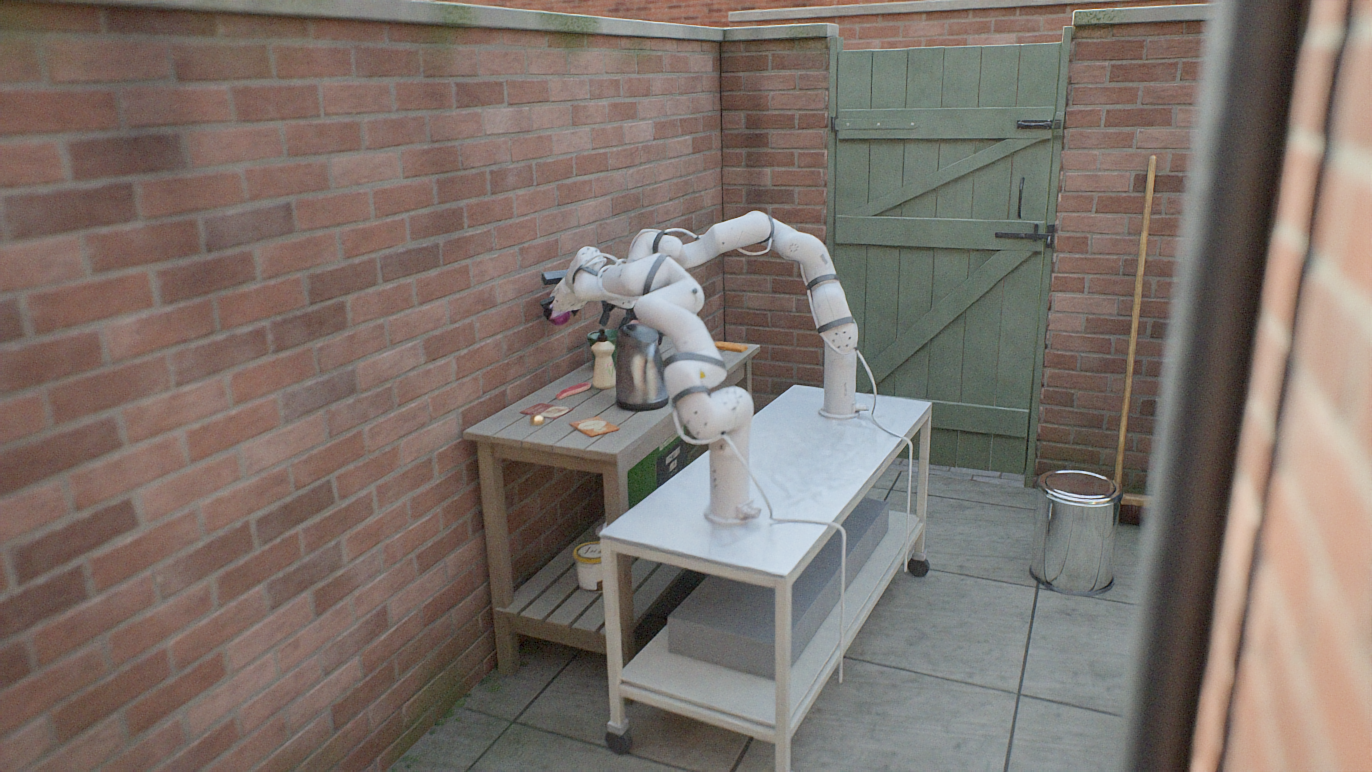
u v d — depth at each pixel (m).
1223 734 0.828
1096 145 3.423
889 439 2.745
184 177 1.703
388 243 2.202
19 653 1.516
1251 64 0.677
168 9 1.646
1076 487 3.065
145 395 1.676
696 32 3.585
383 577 2.298
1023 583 3.155
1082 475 3.155
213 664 1.865
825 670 2.380
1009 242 3.617
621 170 3.208
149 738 1.749
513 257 2.672
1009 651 2.786
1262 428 0.803
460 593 2.591
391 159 2.187
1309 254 0.694
